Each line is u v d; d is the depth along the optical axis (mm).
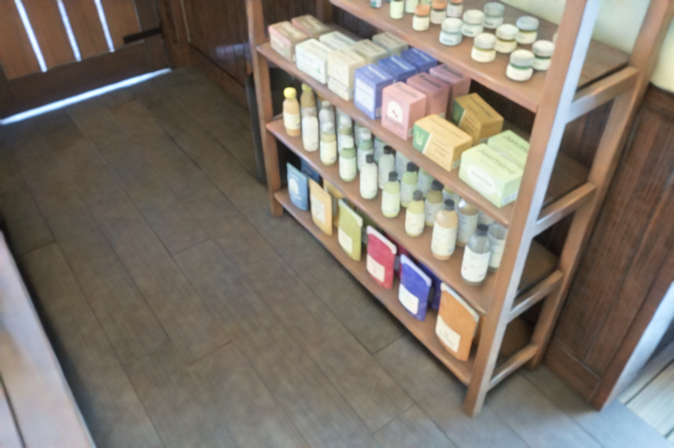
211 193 2590
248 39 2741
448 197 1704
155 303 2128
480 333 1760
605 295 1575
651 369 1895
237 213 2488
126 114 3085
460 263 1612
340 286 2177
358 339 1998
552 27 1310
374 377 1887
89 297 2153
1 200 2573
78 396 1850
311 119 1939
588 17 933
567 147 1475
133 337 2017
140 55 3277
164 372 1912
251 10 1856
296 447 1717
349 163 1831
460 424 1763
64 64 3059
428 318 1886
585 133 1413
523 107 1540
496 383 1753
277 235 2385
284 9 2352
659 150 1274
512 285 1372
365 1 1432
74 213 2502
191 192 2597
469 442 1721
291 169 2220
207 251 2323
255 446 1721
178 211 2502
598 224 1498
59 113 3102
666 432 1736
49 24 2915
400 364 1923
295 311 2092
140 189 2617
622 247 1463
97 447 1724
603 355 1675
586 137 1416
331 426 1764
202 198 2565
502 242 1507
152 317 2080
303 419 1782
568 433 1737
